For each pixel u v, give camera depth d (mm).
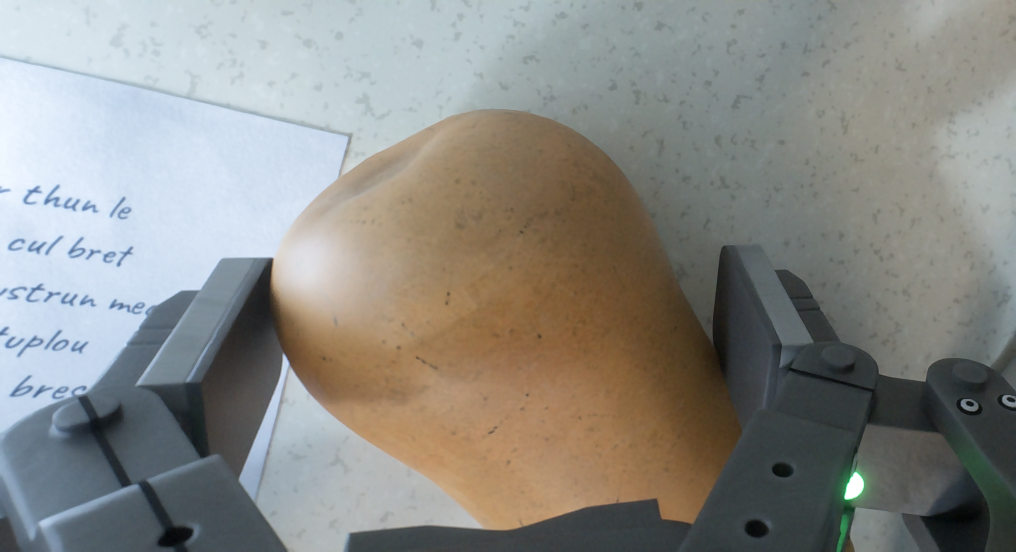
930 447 119
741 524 84
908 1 201
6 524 87
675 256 188
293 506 166
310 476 166
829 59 195
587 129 177
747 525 85
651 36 179
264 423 162
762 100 190
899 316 211
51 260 146
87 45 144
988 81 212
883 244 207
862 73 199
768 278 146
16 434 90
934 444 119
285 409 163
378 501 172
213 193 153
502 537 88
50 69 142
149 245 151
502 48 169
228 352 112
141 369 109
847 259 204
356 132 161
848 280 205
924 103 206
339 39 158
